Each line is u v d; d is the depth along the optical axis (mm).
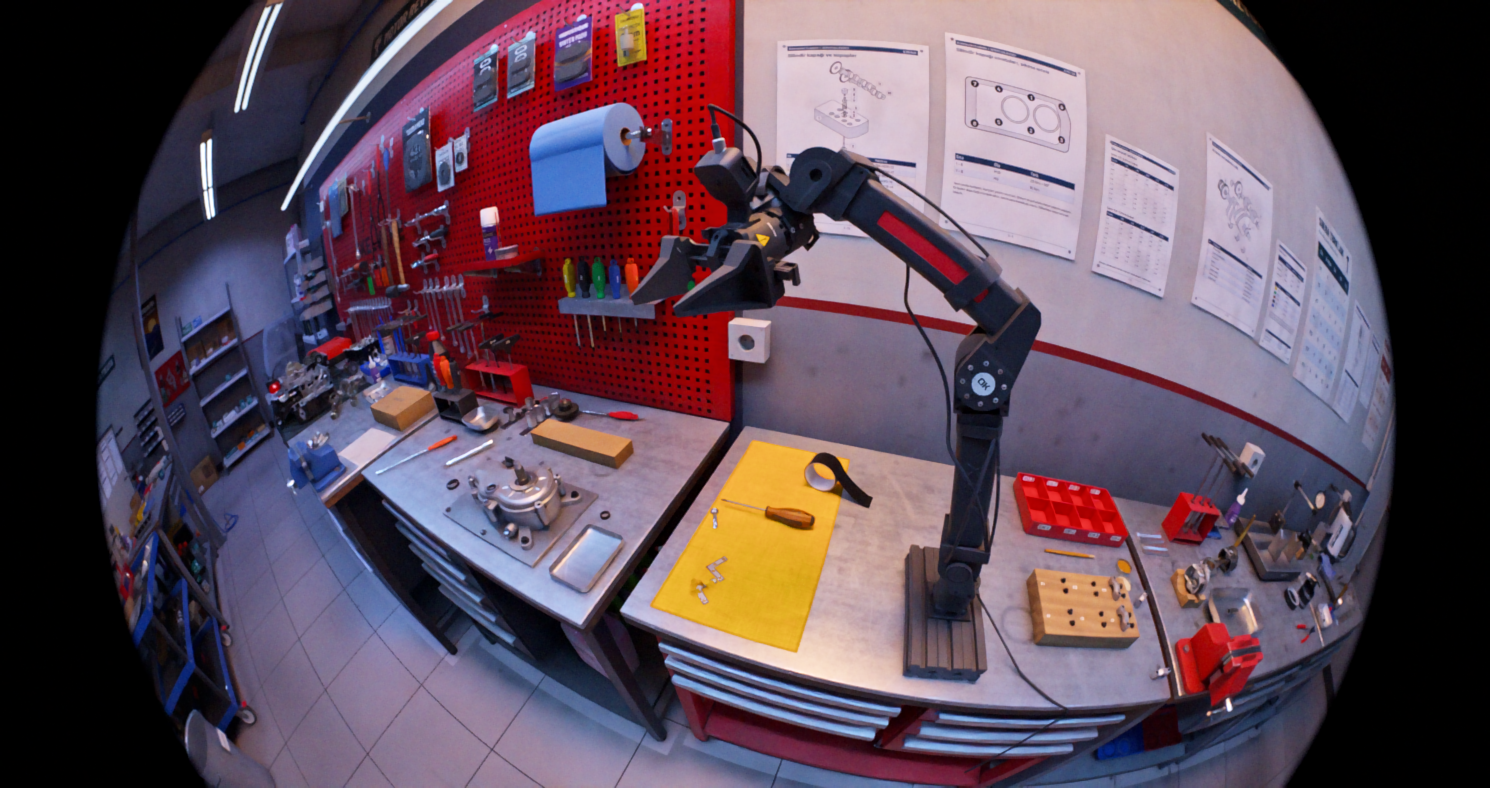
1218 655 250
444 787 693
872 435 940
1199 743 375
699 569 651
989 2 359
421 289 1229
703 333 920
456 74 709
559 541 664
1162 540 583
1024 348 303
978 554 428
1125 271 528
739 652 520
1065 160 484
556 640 1173
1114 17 228
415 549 896
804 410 971
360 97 856
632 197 800
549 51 635
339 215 1212
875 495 812
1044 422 760
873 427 928
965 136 546
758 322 879
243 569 1022
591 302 909
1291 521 398
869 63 530
